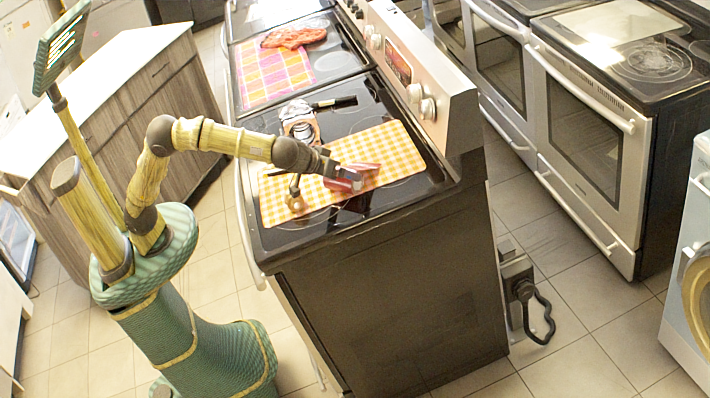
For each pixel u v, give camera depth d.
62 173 1.071
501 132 2.835
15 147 1.789
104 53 2.481
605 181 2.365
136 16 4.405
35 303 2.204
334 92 1.852
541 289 2.302
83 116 1.907
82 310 2.198
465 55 3.221
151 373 1.947
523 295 1.855
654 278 2.303
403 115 1.705
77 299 2.255
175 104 2.568
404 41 1.532
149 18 4.538
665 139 1.811
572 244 2.487
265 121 1.747
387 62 1.680
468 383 1.970
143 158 1.104
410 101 1.443
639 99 1.701
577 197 2.394
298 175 1.279
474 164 1.436
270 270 1.280
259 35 2.337
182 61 2.568
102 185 1.290
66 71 4.202
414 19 4.054
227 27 2.487
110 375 1.909
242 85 1.968
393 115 1.709
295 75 1.980
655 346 2.042
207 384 1.555
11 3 3.417
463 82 1.322
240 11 2.650
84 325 2.121
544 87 2.301
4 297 1.864
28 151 1.740
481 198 1.512
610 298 2.241
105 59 2.400
